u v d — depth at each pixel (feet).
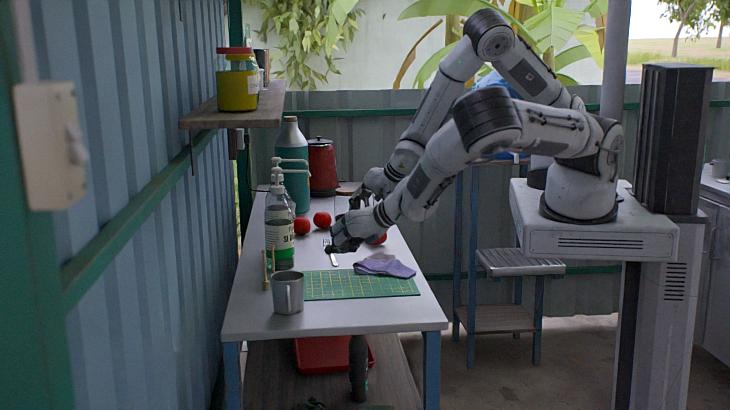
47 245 1.962
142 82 4.513
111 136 3.571
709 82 4.997
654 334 5.407
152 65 4.657
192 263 6.124
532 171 6.123
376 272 6.186
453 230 10.879
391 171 6.045
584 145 4.433
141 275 4.206
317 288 5.856
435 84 5.526
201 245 6.722
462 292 11.226
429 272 11.085
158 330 4.542
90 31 3.285
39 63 2.695
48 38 2.726
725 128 10.924
